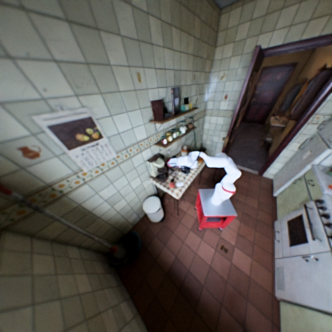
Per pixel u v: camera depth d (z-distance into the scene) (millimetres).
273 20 1157
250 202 1766
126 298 985
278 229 1303
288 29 1133
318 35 1053
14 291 427
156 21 785
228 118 1996
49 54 477
